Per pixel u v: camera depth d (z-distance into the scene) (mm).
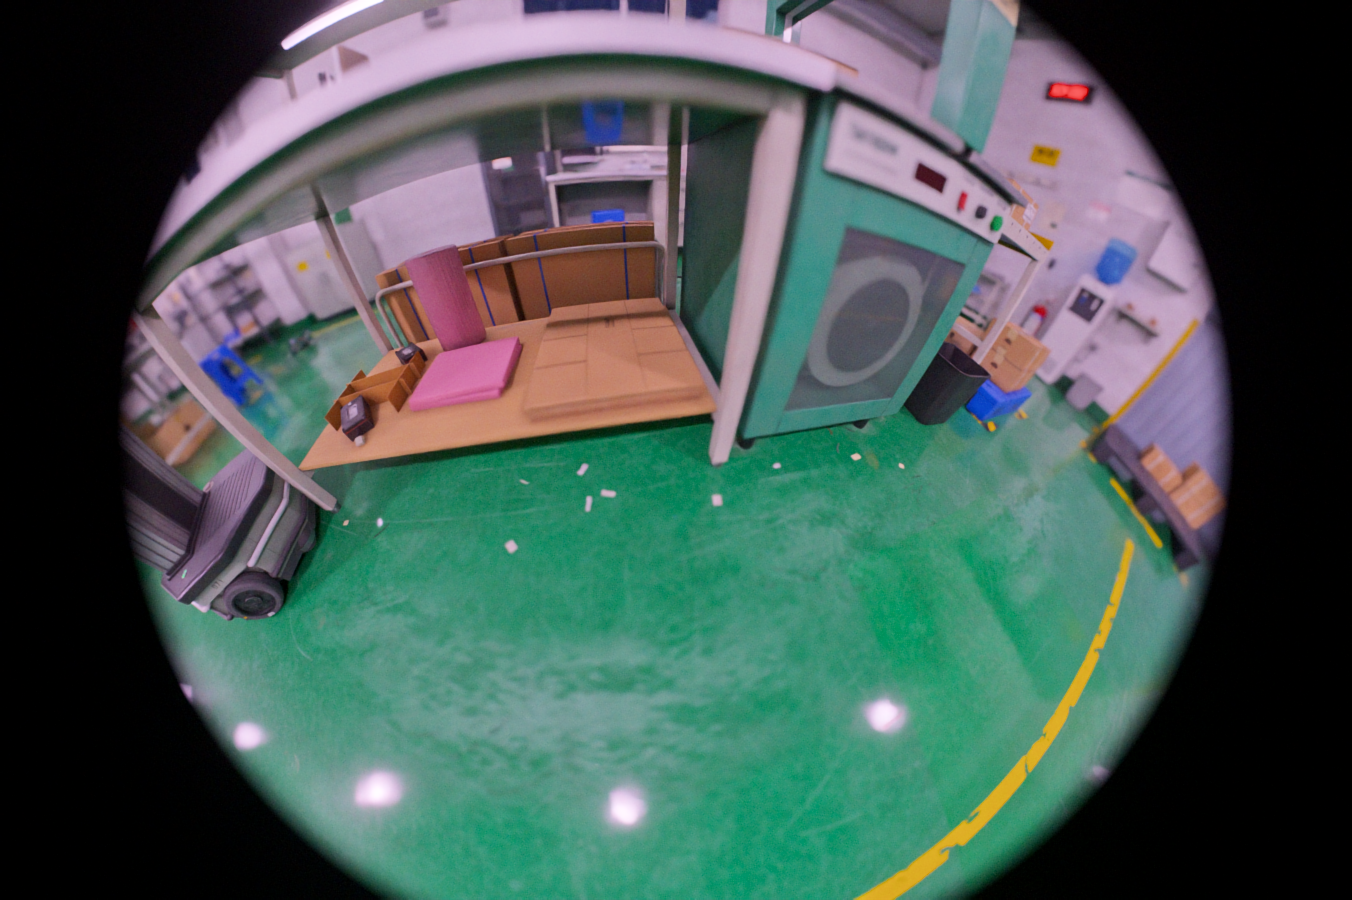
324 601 374
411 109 132
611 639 454
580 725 339
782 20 343
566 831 201
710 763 303
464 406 610
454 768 238
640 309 895
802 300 427
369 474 656
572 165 2063
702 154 576
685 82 186
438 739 267
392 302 811
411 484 651
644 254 994
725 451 700
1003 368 892
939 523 618
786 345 493
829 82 168
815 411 663
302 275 1445
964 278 429
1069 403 1233
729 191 499
